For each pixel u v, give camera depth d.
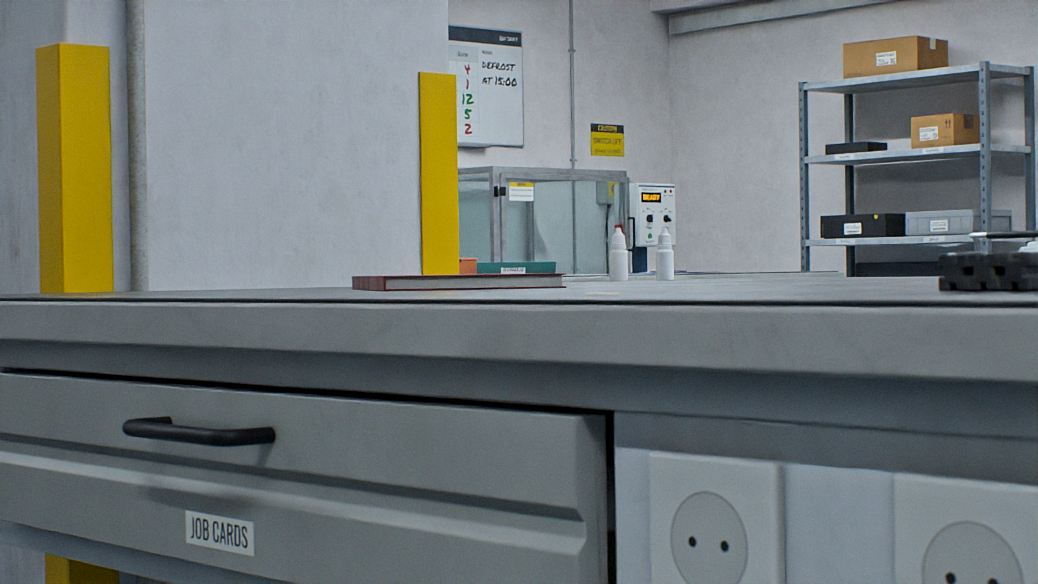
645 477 0.897
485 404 1.707
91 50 1.797
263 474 1.139
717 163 10.026
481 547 0.969
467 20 9.285
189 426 1.132
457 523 0.992
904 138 9.059
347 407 1.061
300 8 1.970
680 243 10.254
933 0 8.910
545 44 9.650
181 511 1.208
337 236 2.003
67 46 1.780
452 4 9.218
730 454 0.853
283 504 1.117
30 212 1.841
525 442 0.940
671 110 10.288
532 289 1.369
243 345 1.111
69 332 1.286
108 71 1.810
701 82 10.107
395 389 1.052
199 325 1.150
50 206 1.796
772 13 9.634
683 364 0.827
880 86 8.864
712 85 10.044
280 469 1.117
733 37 9.918
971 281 0.919
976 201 8.743
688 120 10.188
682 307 0.828
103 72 1.806
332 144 1.999
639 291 1.149
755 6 9.724
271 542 1.125
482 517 0.977
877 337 0.743
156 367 1.263
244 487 1.159
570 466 0.914
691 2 9.947
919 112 8.987
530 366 0.961
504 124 9.433
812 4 9.425
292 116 1.963
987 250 8.179
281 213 1.953
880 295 0.857
